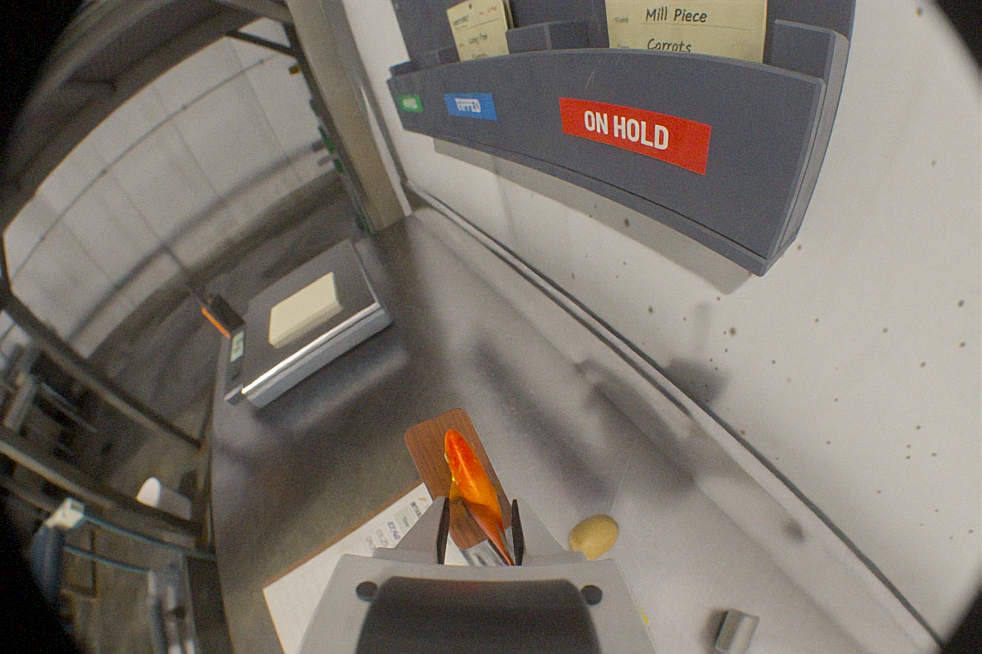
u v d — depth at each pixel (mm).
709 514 276
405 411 436
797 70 75
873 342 129
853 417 158
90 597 693
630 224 284
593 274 389
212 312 577
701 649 190
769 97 86
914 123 61
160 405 1907
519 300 482
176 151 2647
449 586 54
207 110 2633
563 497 325
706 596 223
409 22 354
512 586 56
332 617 53
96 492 647
